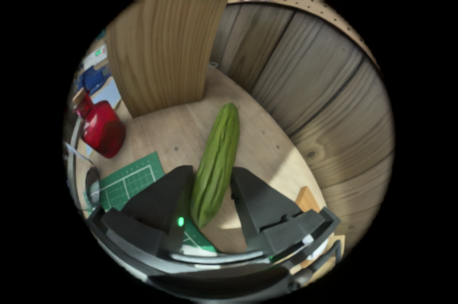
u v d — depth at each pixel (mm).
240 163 130
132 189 64
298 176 148
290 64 123
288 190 127
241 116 179
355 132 62
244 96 222
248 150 145
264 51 146
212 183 75
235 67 232
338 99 78
